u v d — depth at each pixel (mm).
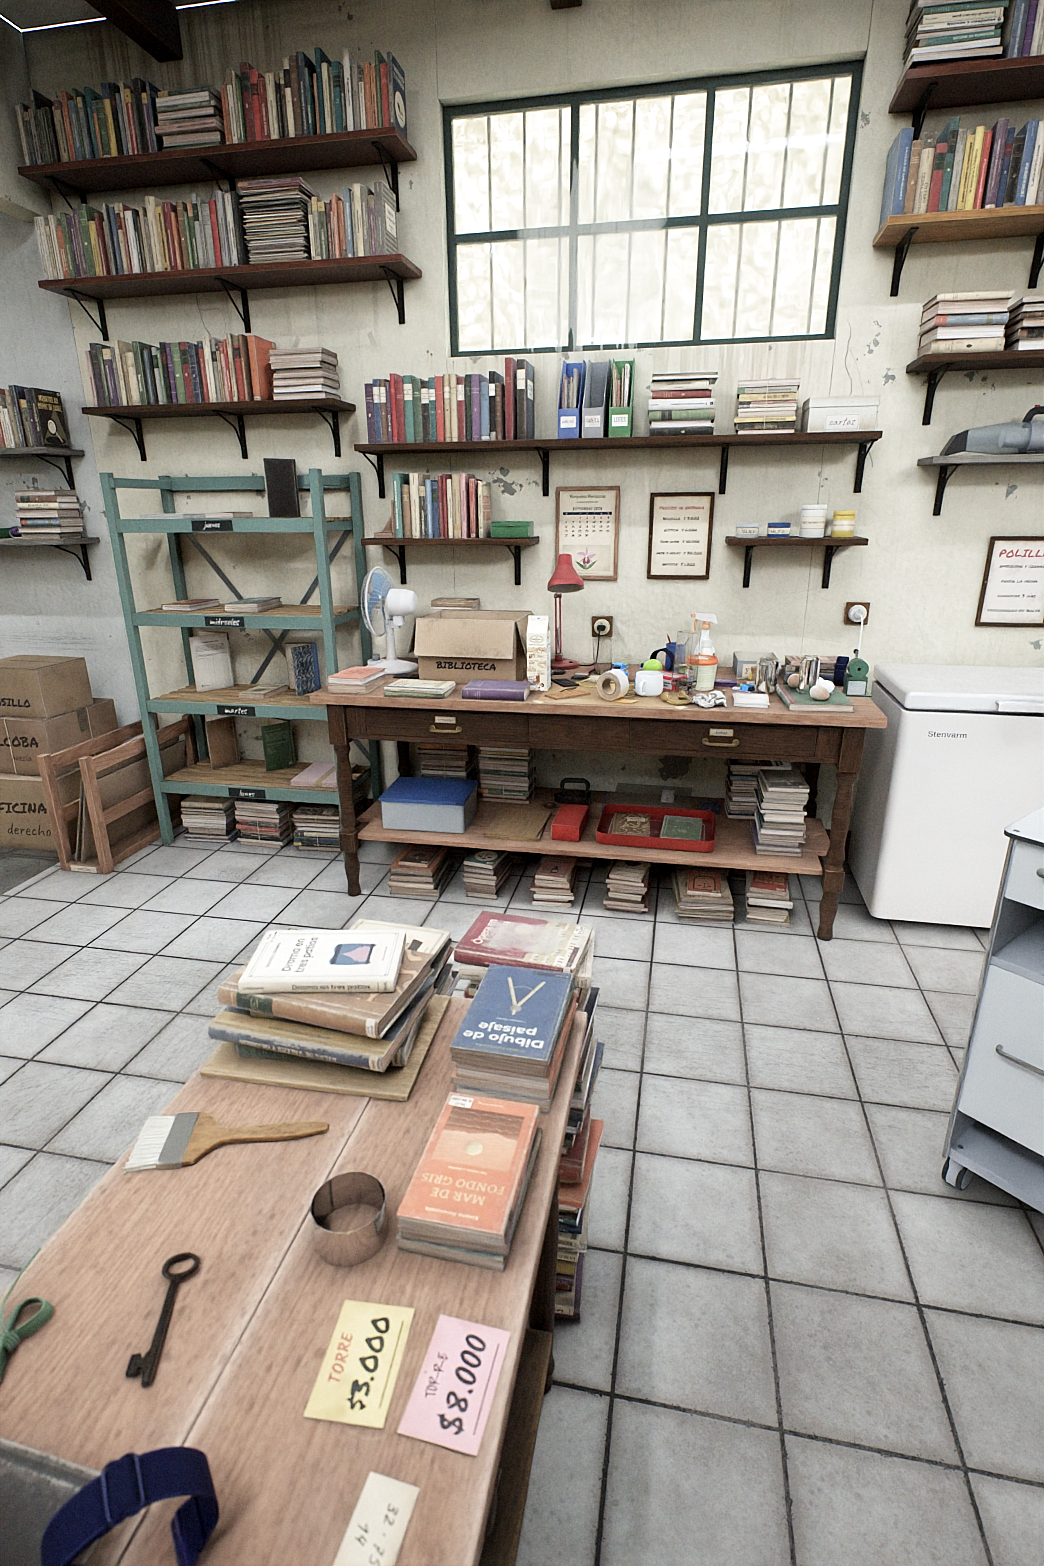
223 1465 632
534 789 3548
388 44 2818
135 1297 767
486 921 1406
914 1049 2245
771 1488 1248
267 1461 634
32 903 3125
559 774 3591
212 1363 708
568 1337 1477
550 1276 1283
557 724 2760
